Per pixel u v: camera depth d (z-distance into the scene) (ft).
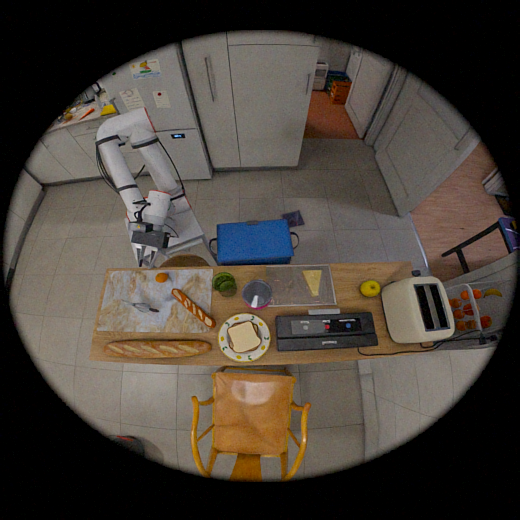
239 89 4.958
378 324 2.828
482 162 8.645
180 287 3.052
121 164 2.666
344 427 4.608
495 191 7.522
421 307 2.442
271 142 6.611
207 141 6.485
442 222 7.071
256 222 3.541
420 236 6.824
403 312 2.449
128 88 4.381
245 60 4.258
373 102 7.354
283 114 5.679
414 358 3.148
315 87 10.542
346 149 8.588
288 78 4.704
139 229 2.367
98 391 4.904
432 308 2.298
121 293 3.012
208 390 5.012
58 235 6.920
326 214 7.182
